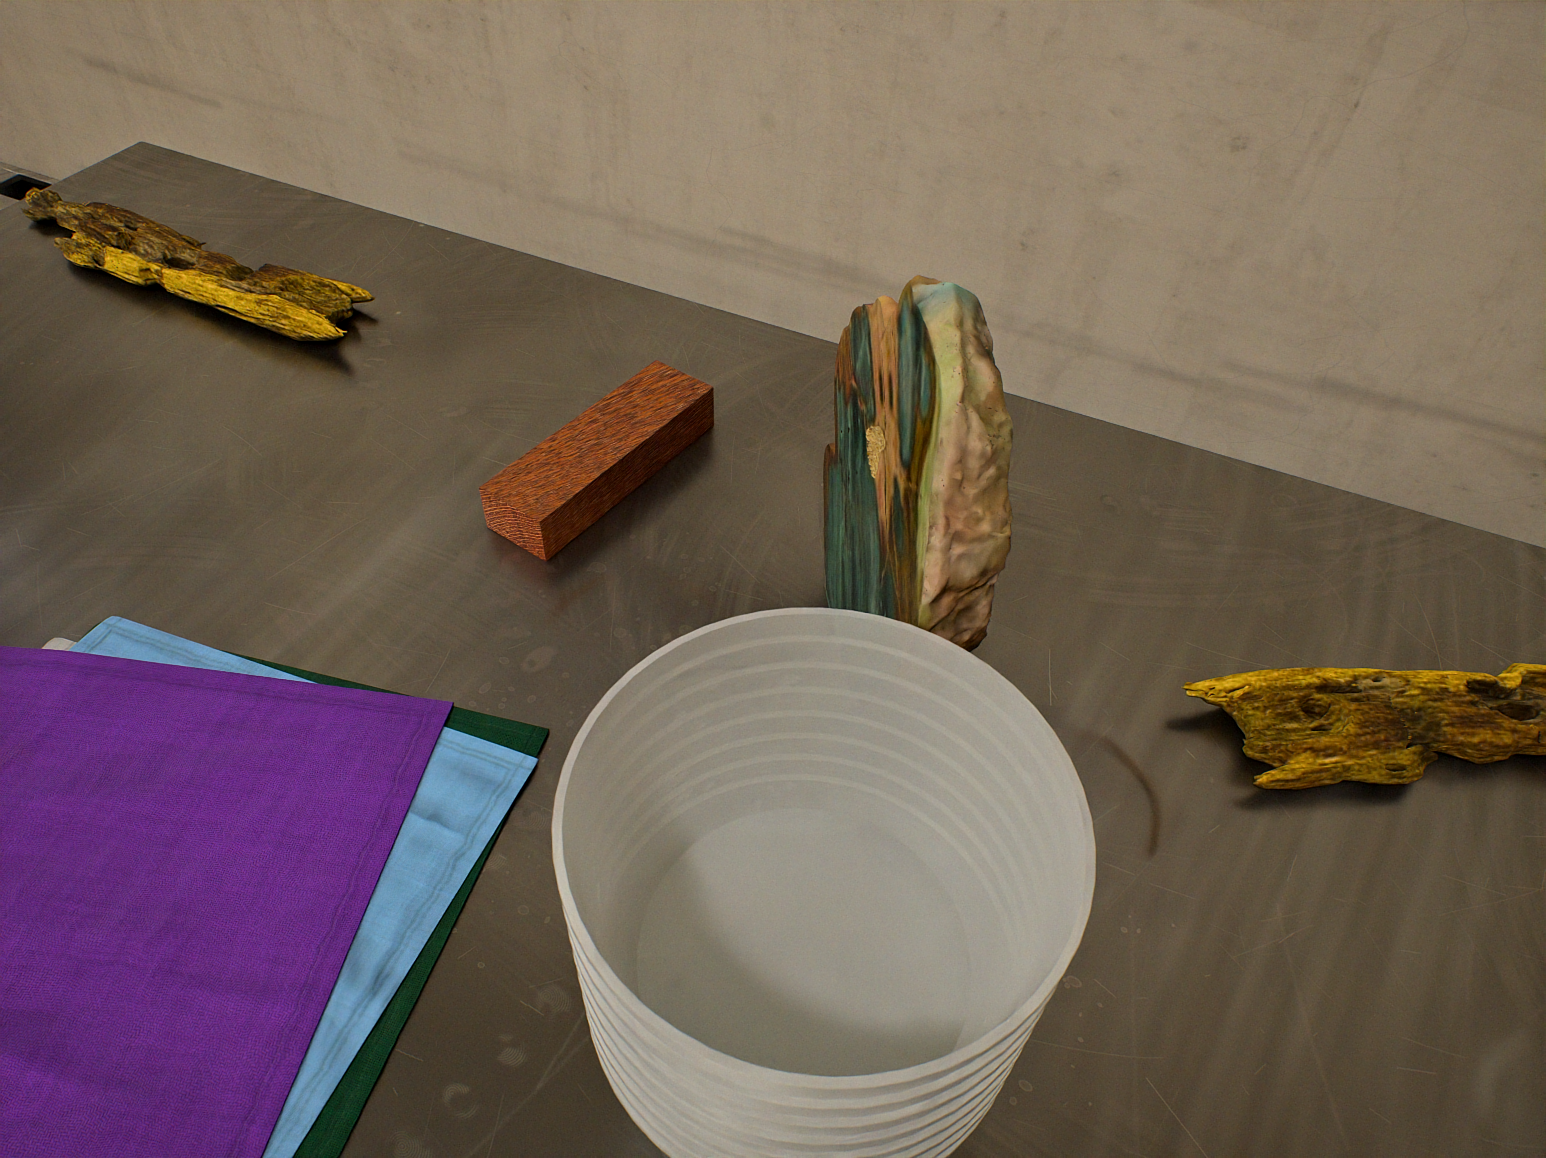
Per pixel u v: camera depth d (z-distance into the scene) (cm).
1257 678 43.8
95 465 53.4
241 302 60.6
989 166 62.0
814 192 67.9
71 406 56.5
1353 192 54.8
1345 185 54.8
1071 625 48.1
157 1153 32.0
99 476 52.8
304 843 39.1
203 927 36.8
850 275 70.7
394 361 60.1
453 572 49.2
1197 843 40.7
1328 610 49.3
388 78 76.4
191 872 38.1
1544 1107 34.6
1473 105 50.3
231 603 47.5
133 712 42.8
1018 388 70.9
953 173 63.2
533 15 68.2
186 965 35.9
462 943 37.1
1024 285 65.9
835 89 62.9
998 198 63.0
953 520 34.2
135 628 46.0
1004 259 65.3
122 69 87.4
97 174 73.7
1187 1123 33.9
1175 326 63.5
